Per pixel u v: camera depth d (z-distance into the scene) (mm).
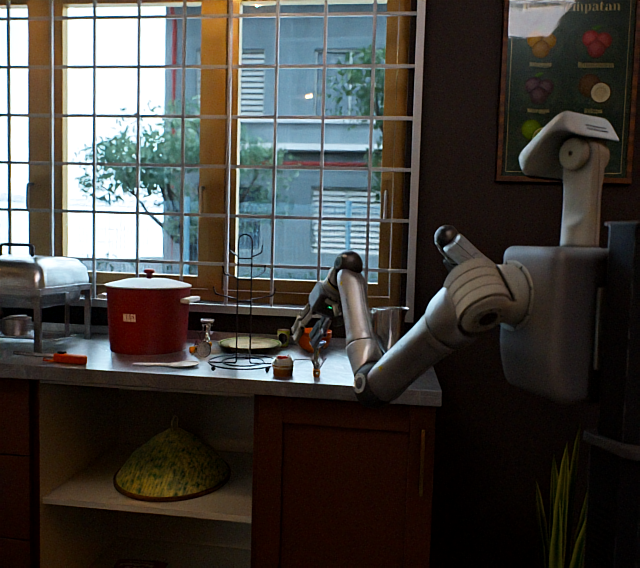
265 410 1582
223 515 1649
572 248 1008
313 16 2021
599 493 974
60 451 1802
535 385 1062
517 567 2060
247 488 1823
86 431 1955
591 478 991
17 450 1680
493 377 2030
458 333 1058
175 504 1697
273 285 2092
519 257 1077
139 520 2204
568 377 1008
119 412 2187
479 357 2032
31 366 1631
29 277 1764
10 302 1800
